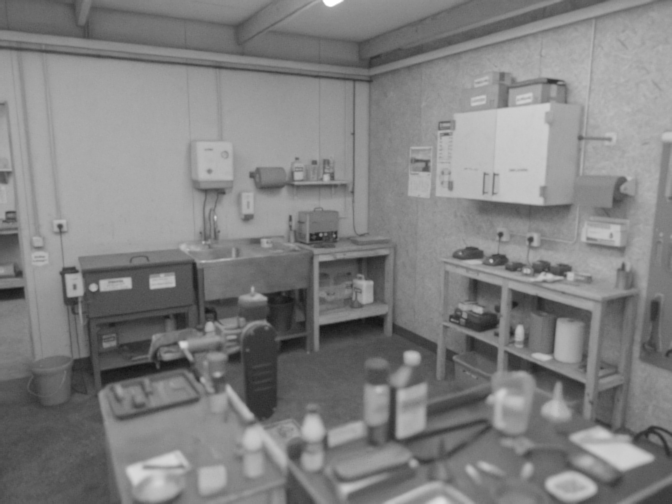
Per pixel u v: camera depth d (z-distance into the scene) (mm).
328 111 4762
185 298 3765
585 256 3075
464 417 1577
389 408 1438
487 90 3319
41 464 2785
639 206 2767
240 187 4459
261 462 1408
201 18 3999
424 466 1323
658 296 2704
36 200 3719
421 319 4531
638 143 2744
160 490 1330
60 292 3890
